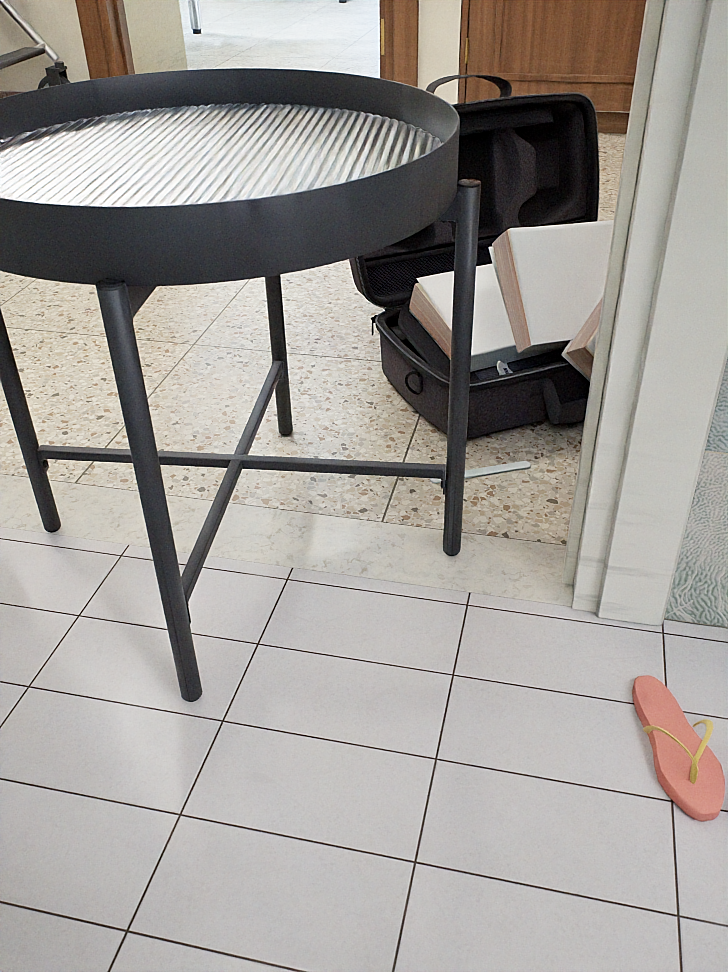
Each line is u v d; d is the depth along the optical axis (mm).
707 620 898
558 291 1165
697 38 607
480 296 1224
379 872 691
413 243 1353
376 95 895
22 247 613
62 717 823
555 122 1383
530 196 1371
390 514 1064
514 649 880
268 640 898
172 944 650
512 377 1142
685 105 632
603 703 823
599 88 2340
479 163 1354
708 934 647
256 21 4190
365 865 696
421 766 770
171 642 788
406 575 973
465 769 767
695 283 693
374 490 1104
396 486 1110
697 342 720
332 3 4629
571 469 1133
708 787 728
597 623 908
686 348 725
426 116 844
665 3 628
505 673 855
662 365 738
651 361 738
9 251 621
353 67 3260
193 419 1252
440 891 678
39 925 663
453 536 977
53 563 1003
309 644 892
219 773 769
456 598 942
